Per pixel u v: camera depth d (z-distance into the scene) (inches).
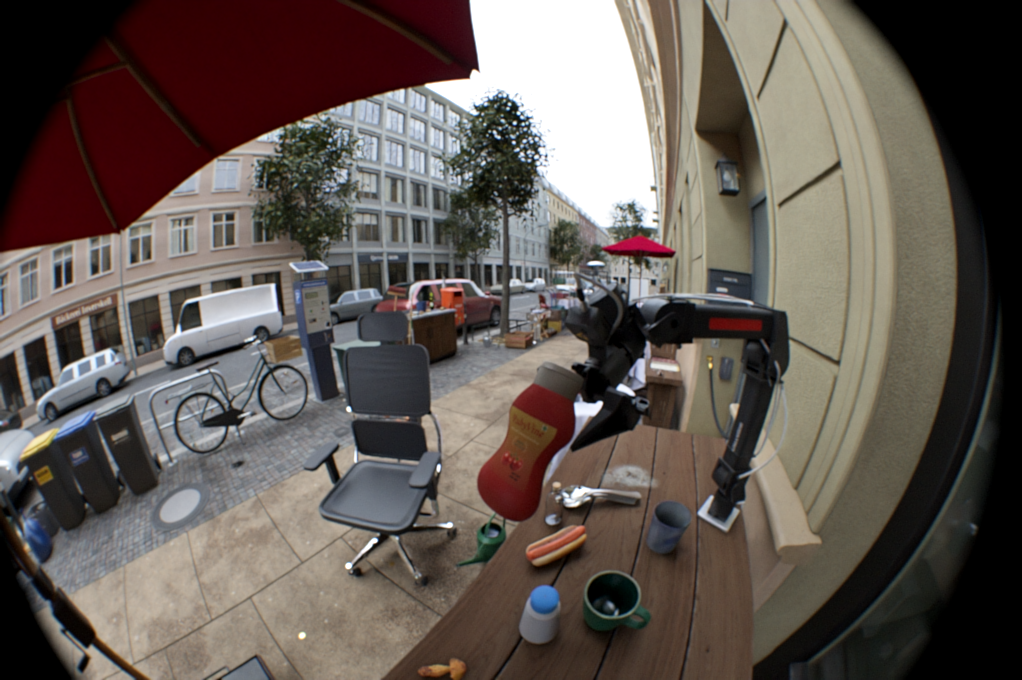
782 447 18.61
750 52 9.78
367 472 57.66
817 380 13.86
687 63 37.25
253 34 7.80
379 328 55.28
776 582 11.83
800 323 17.22
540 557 18.63
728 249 65.87
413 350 55.03
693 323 13.70
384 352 55.84
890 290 4.81
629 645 11.01
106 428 38.20
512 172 211.64
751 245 59.69
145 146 10.86
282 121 20.03
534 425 11.85
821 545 9.38
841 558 7.92
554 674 10.16
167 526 43.32
